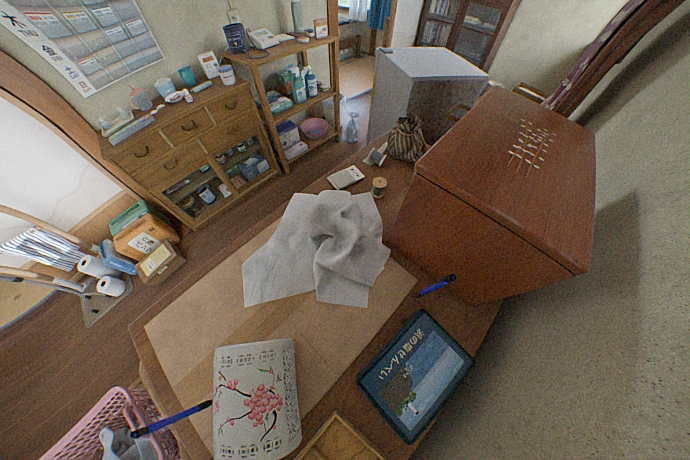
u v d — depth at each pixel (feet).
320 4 4.180
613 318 0.511
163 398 0.799
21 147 2.070
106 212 3.637
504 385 0.744
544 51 5.628
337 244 1.228
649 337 0.383
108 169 3.311
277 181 5.315
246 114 3.629
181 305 1.026
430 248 0.960
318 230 1.143
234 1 3.046
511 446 0.510
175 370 0.860
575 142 0.798
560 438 0.409
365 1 8.519
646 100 0.972
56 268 3.224
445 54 3.309
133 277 3.869
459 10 5.732
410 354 0.810
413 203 0.828
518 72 6.648
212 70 3.320
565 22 4.702
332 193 1.406
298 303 1.053
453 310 1.050
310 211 1.228
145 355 0.892
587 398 0.425
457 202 0.665
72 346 3.013
